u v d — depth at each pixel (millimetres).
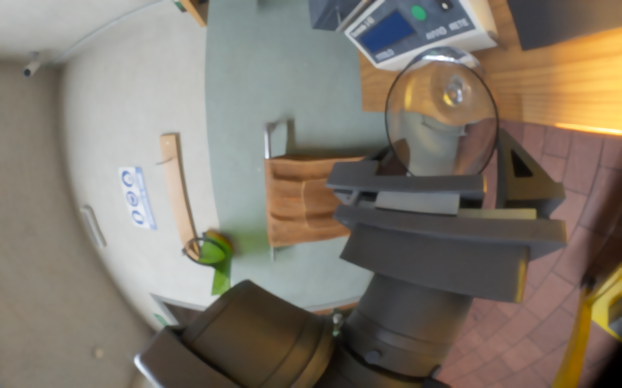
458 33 120
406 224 54
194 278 820
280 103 677
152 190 719
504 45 73
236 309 50
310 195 653
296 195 656
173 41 612
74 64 568
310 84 668
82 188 707
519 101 77
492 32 71
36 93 399
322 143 708
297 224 659
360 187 84
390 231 61
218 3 591
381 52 313
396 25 216
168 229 757
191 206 737
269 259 798
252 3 598
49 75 479
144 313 942
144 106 654
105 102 635
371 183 80
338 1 228
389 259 53
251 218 753
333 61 654
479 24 80
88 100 623
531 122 62
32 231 308
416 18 168
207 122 679
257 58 644
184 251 712
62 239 535
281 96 673
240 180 722
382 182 76
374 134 710
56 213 546
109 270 833
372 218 68
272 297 64
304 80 665
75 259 590
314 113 688
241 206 742
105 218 744
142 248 780
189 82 649
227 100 668
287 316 52
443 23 132
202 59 635
